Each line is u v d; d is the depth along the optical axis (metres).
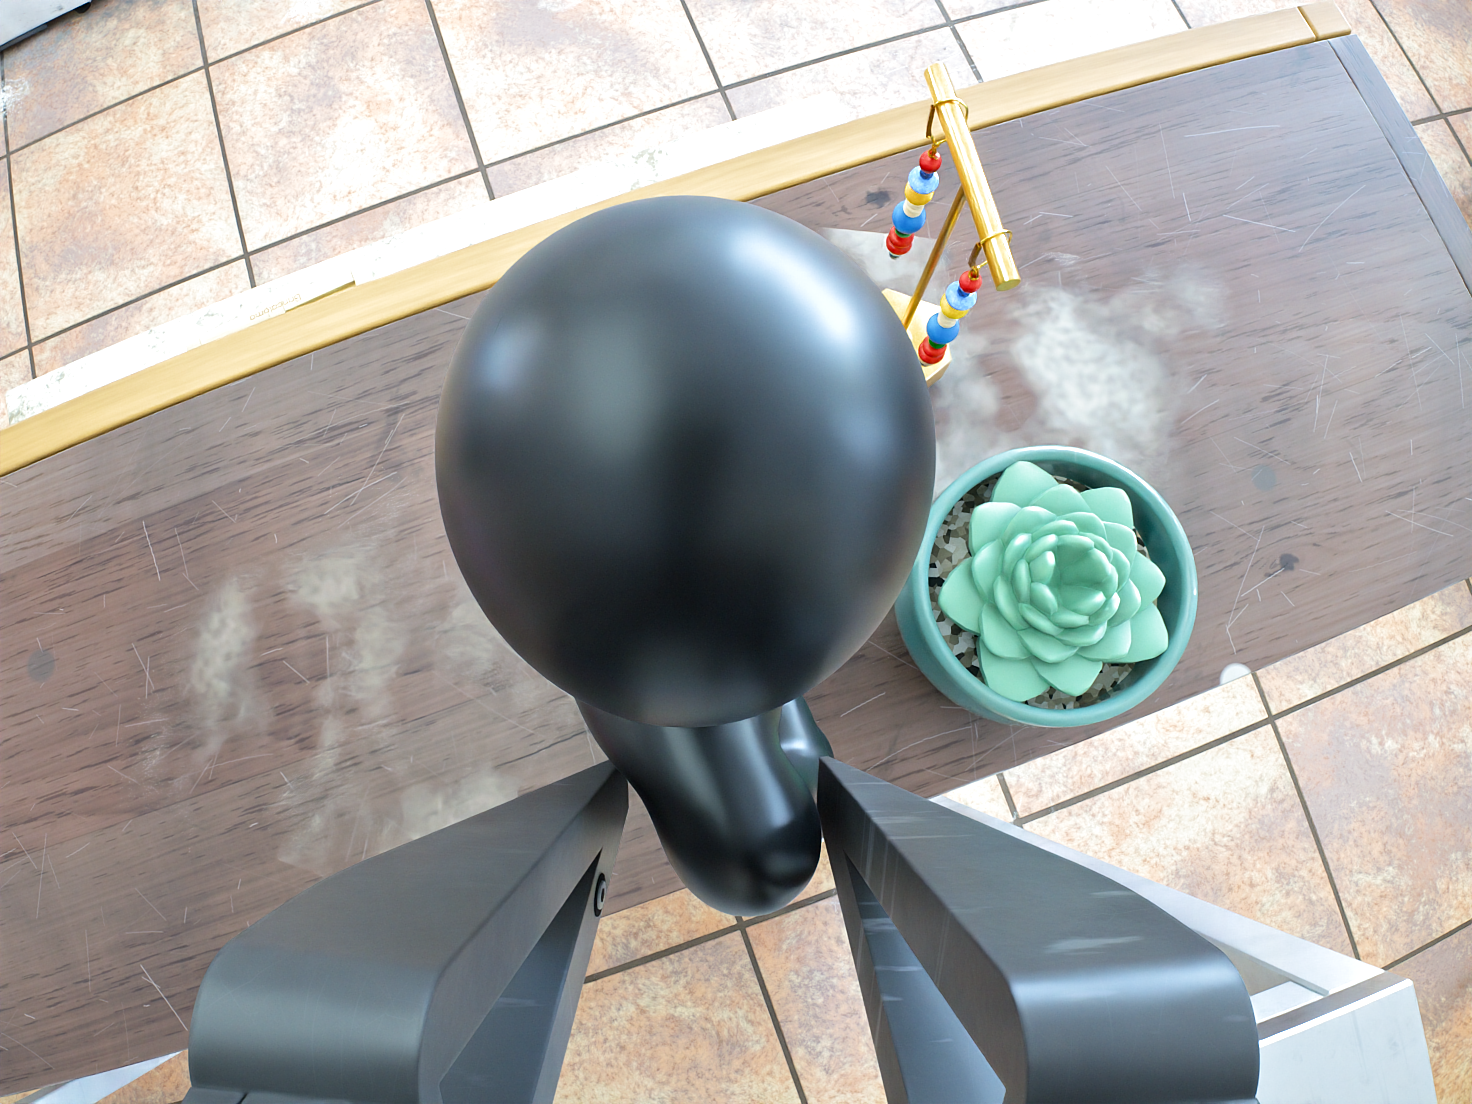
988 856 0.094
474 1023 0.076
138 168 1.531
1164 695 0.306
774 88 1.524
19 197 1.531
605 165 0.963
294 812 0.306
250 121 1.540
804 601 0.061
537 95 1.531
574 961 0.112
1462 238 0.333
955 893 0.085
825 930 1.301
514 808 0.111
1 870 0.304
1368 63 0.347
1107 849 1.310
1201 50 0.348
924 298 0.331
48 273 1.502
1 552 0.323
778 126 0.966
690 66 1.534
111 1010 0.295
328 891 0.082
